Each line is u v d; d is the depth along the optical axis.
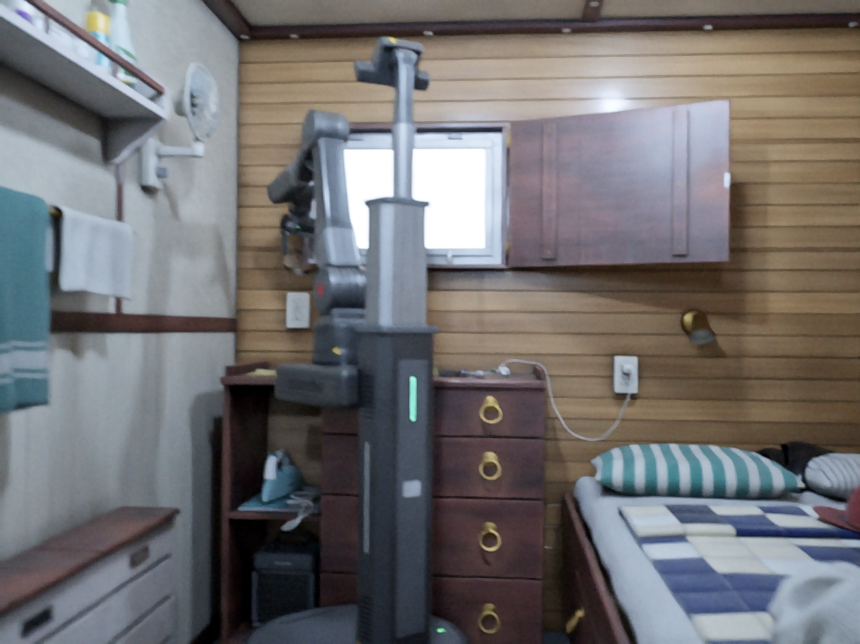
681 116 2.415
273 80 2.797
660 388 2.684
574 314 2.708
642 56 2.695
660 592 1.471
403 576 1.789
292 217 2.430
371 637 1.778
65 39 1.543
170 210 2.244
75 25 1.464
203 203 2.491
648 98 2.696
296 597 2.447
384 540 1.770
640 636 1.382
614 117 2.506
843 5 2.521
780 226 2.657
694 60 2.681
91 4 1.805
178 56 2.290
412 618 1.806
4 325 1.313
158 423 2.177
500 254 2.721
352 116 2.774
